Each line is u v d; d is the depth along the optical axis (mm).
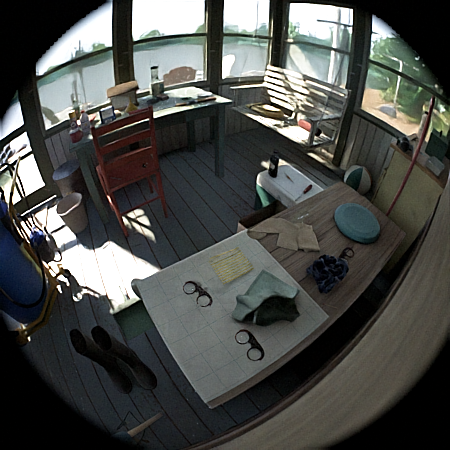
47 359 829
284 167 1676
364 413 93
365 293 1311
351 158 2214
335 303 710
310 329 647
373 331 343
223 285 766
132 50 1486
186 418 777
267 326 661
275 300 696
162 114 1425
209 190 2014
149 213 1796
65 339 980
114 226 1683
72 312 1129
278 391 908
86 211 1796
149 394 856
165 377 945
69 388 741
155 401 830
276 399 872
